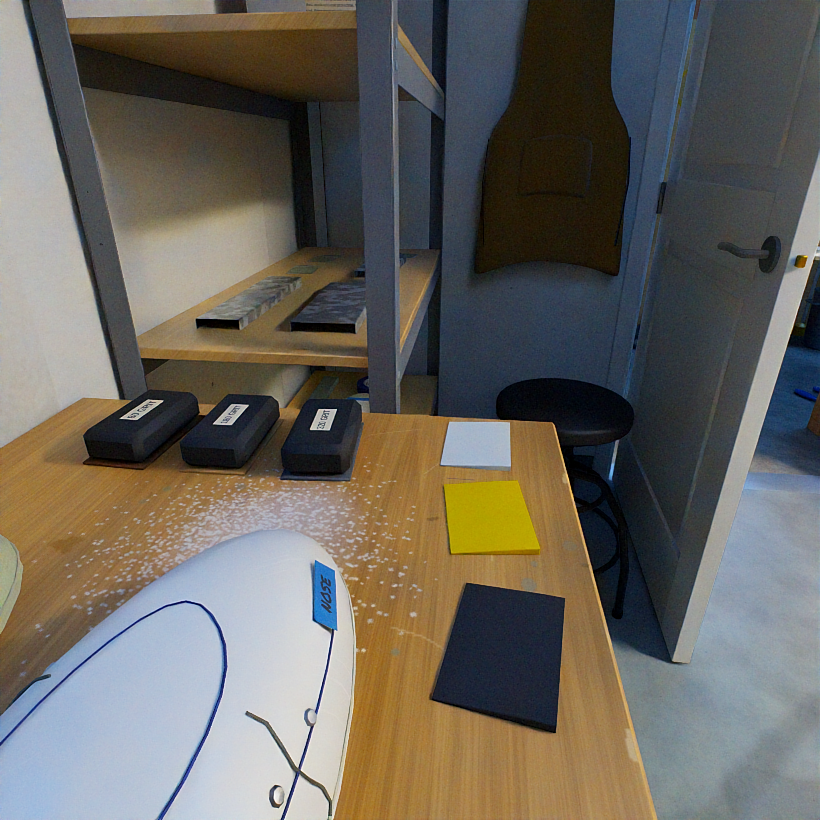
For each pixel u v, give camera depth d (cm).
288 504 49.6
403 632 36.5
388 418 65.8
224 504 49.6
